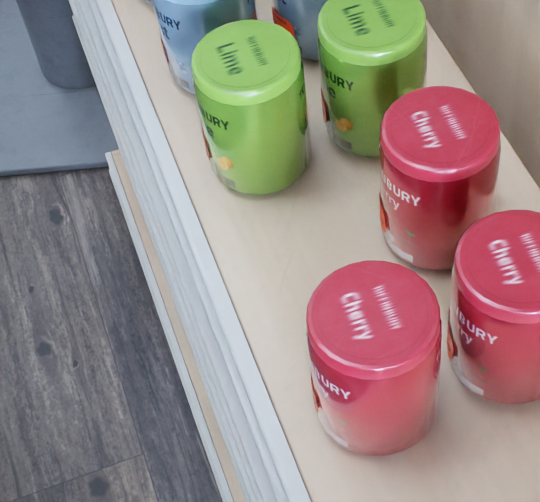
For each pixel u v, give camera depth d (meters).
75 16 1.120
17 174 1.487
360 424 0.366
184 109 0.499
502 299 0.349
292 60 0.422
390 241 0.431
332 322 0.349
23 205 1.456
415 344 0.342
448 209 0.398
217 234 0.455
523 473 0.379
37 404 1.272
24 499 1.202
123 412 1.255
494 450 0.385
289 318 0.426
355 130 0.455
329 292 0.356
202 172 0.476
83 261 1.390
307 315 0.353
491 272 0.355
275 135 0.434
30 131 1.519
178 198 0.467
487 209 0.410
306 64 0.509
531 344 0.358
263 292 0.435
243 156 0.441
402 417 0.363
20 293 1.370
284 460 0.390
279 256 0.445
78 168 1.481
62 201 1.454
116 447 1.229
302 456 0.391
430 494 0.378
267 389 0.409
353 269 0.361
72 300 1.356
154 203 0.711
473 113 0.397
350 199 0.459
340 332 0.347
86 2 0.836
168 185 0.473
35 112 1.540
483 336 0.362
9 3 1.687
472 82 0.545
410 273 0.358
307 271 0.439
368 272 0.359
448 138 0.391
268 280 0.438
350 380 0.345
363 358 0.341
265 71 0.420
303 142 0.451
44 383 1.288
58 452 1.232
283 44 0.428
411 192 0.395
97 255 1.394
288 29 0.496
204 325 0.650
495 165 0.395
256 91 0.415
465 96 0.402
